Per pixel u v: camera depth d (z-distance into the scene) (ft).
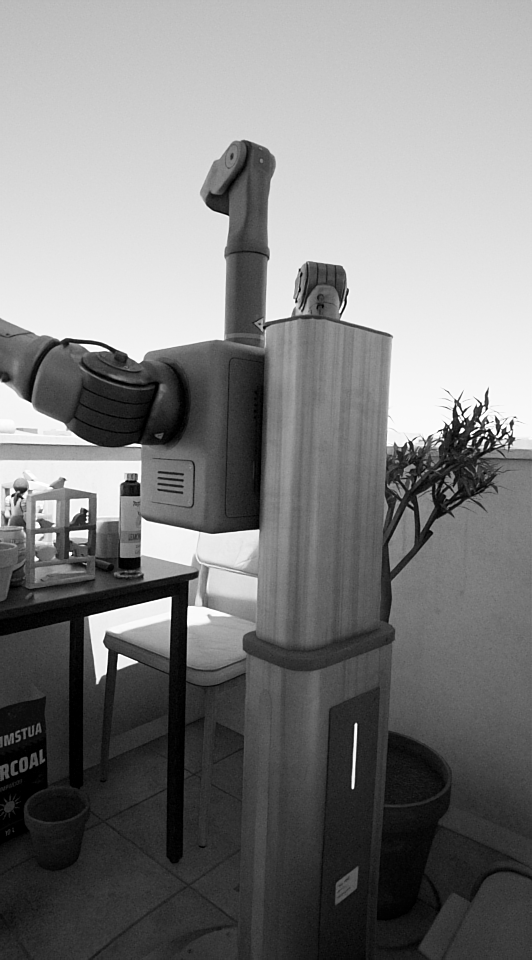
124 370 2.213
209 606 6.946
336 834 2.290
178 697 4.403
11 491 5.055
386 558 4.166
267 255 2.676
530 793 4.544
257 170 2.612
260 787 2.257
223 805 5.308
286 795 2.172
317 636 2.210
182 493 2.426
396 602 5.297
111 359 2.248
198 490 2.354
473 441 3.805
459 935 2.167
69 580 3.862
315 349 2.116
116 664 5.598
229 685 4.857
